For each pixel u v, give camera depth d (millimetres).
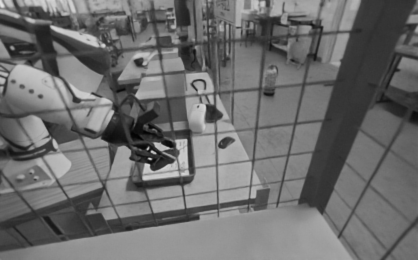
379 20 182
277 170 1953
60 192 712
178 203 589
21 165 703
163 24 13423
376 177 1819
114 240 298
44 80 378
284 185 1798
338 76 235
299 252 272
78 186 731
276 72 3136
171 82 1041
